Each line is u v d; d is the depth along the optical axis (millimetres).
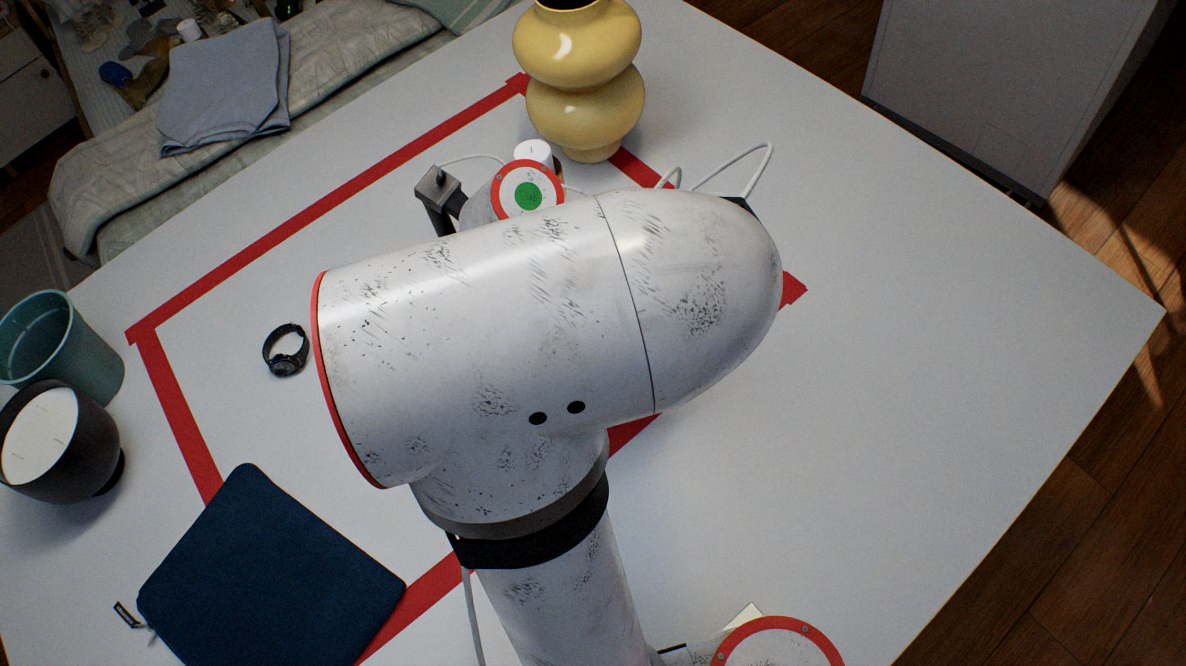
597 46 920
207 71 1522
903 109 1918
